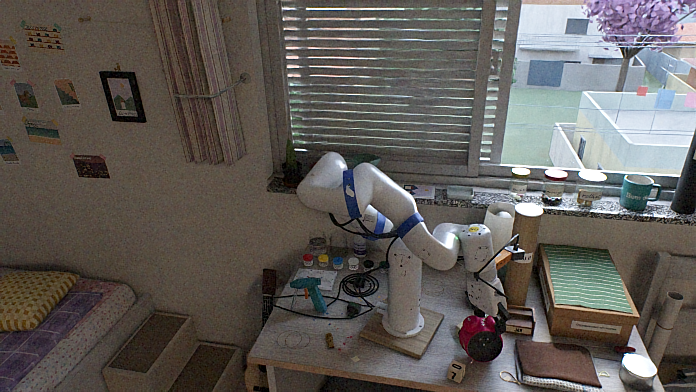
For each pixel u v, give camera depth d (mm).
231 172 1814
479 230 1157
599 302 1359
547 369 1264
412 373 1287
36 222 2156
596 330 1360
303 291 1610
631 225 1577
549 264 1531
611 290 1407
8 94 1869
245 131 1722
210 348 2184
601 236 1617
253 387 1988
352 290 1609
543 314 1483
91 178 1973
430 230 1746
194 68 1498
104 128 1846
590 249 1599
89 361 1839
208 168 1828
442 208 1695
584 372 1253
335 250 1827
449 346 1372
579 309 1338
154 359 1934
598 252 1582
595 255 1568
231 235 1953
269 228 1896
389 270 1325
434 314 1468
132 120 1777
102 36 1671
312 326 1458
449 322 1460
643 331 1642
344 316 1495
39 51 1751
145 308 2164
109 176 1947
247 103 1670
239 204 1874
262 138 1722
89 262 2202
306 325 1462
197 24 1414
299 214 1836
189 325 2146
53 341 1773
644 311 1606
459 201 1606
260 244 1942
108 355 1943
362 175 1151
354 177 1148
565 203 1577
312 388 1891
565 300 1370
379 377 1283
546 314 1468
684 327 1706
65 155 1947
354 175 1153
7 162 2029
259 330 2168
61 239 2172
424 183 1737
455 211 1690
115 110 1779
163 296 2200
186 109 1590
